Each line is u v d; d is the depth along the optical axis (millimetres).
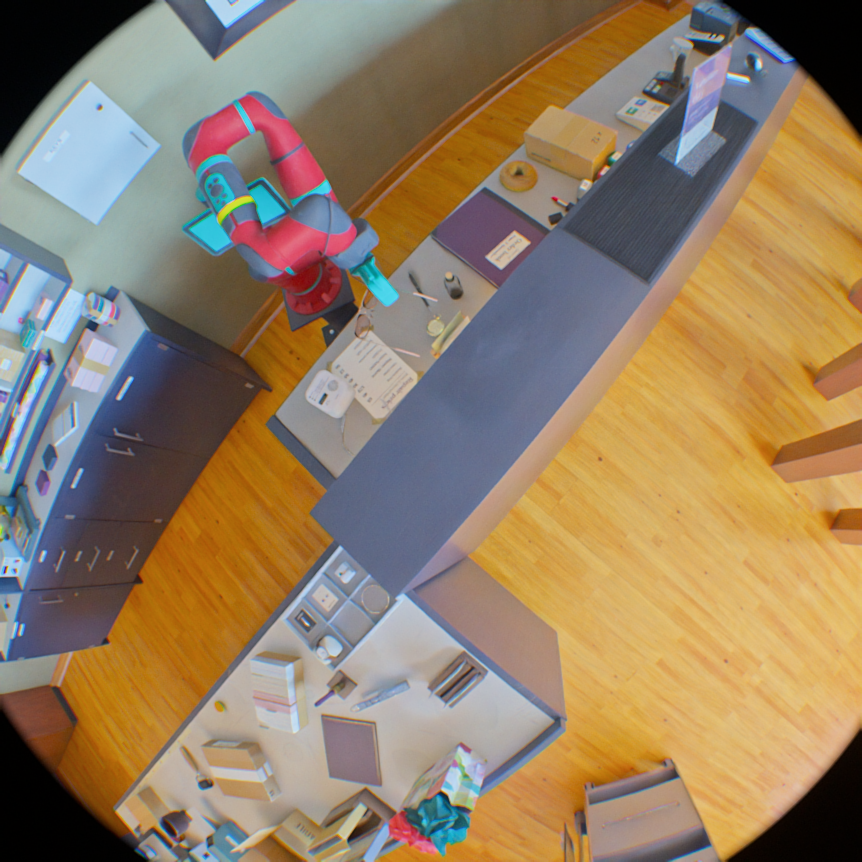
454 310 1126
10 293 866
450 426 852
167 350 1480
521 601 1782
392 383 1129
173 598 2157
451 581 1292
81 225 1099
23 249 857
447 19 1547
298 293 1362
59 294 1050
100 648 2254
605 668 1650
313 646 1016
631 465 1775
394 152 2092
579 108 1158
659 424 1773
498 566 1828
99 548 1737
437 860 1594
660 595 1654
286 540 2053
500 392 842
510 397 836
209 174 770
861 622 1340
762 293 1735
